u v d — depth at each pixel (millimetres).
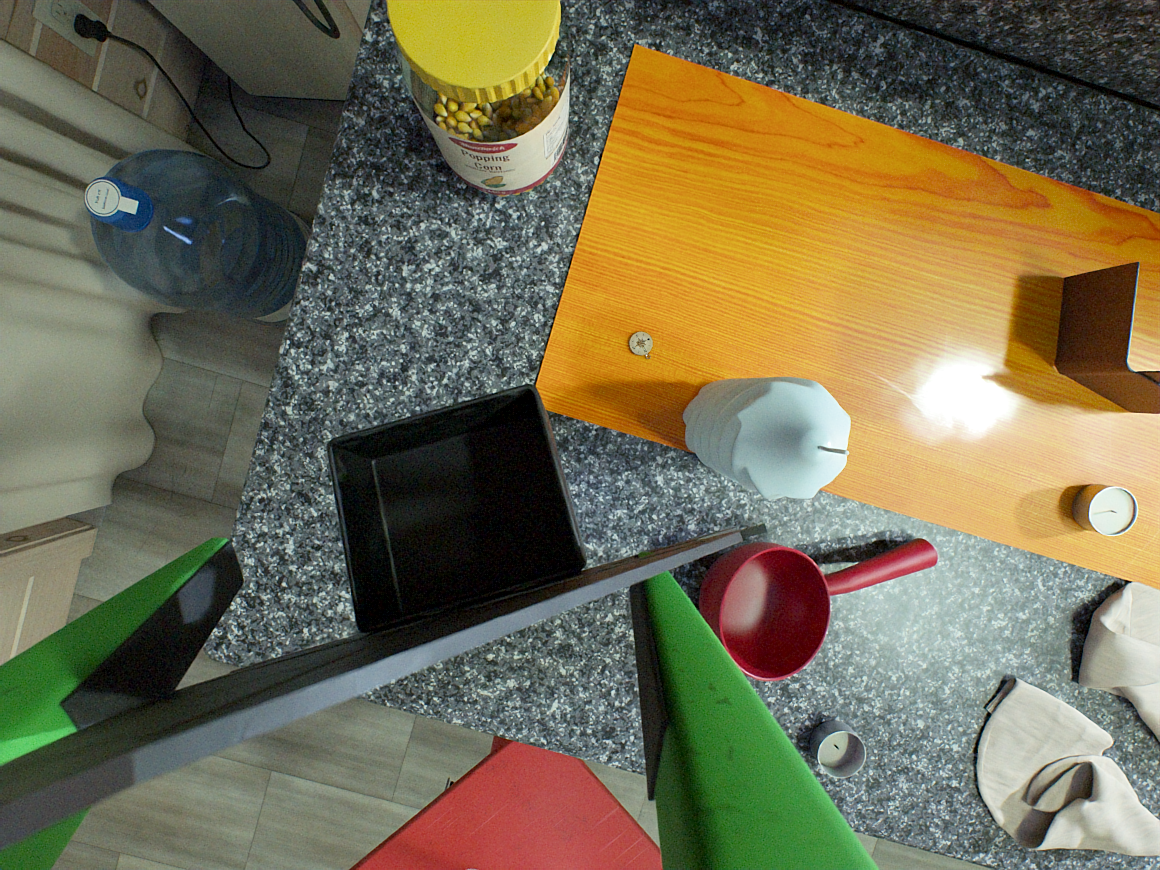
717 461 354
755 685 442
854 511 435
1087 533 439
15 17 868
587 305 418
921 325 425
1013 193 420
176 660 119
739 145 413
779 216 417
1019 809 452
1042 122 419
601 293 418
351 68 1157
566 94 320
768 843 75
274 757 1372
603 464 428
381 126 408
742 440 298
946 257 422
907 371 427
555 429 425
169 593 119
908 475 432
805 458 275
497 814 581
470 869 583
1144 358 431
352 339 417
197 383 1310
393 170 410
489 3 260
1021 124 419
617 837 586
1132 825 439
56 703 93
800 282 421
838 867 73
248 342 1307
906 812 452
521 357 421
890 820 452
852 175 417
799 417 283
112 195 745
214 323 1303
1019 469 434
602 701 440
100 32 958
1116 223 424
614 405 423
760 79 412
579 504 429
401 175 411
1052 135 420
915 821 453
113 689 103
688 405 414
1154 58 382
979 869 1436
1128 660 428
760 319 422
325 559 427
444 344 419
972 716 448
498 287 417
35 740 89
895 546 438
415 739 1378
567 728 441
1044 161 421
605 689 439
